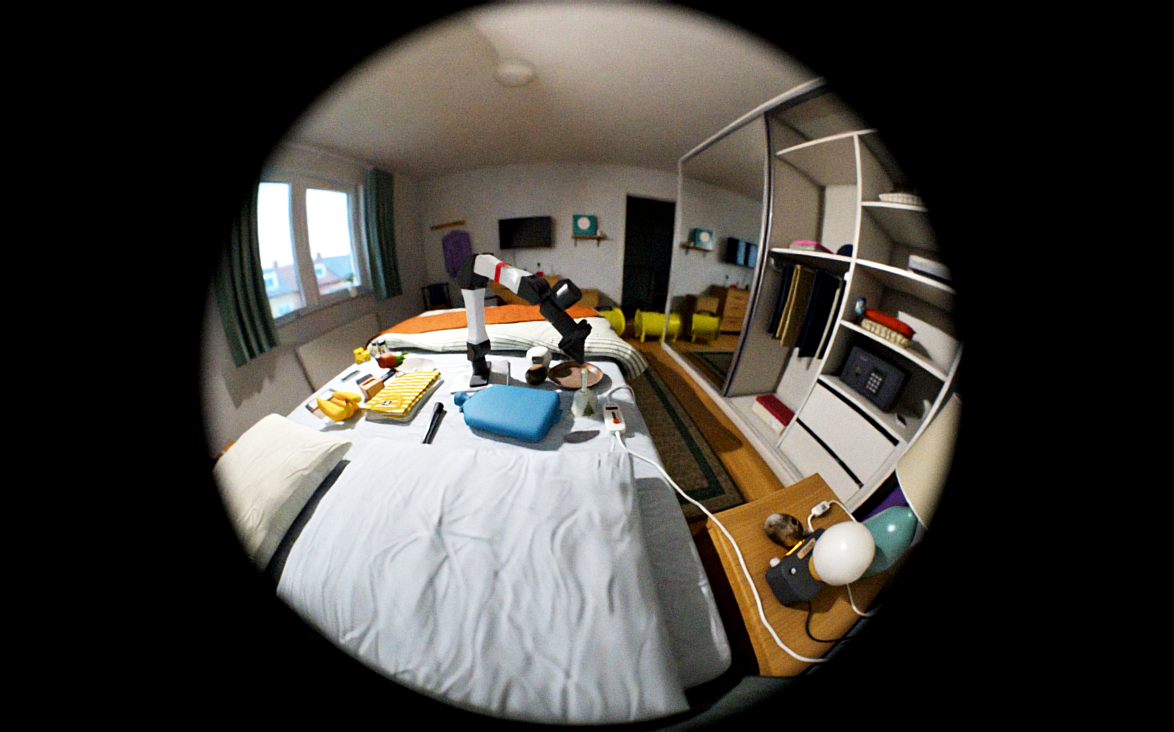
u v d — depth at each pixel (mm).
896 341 354
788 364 1366
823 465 662
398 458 309
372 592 111
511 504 257
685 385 1816
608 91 871
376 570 134
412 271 2407
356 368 876
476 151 1664
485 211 2463
